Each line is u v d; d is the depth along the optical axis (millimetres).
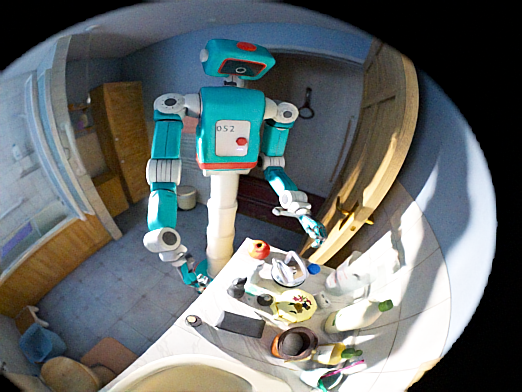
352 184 634
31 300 849
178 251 351
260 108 327
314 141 1828
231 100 303
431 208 195
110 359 685
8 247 787
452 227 105
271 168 509
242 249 578
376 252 432
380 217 492
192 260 308
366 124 510
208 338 340
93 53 455
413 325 102
